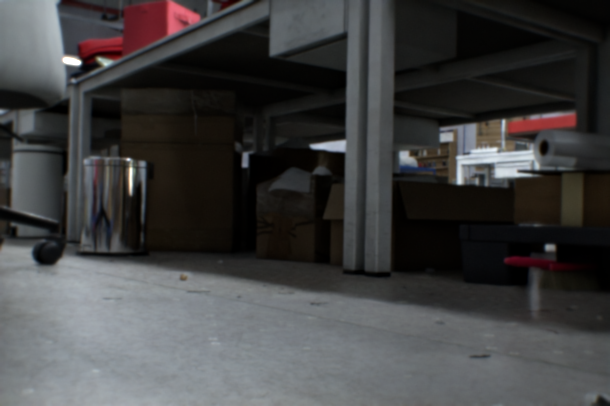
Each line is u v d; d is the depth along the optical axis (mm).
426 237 2133
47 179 4440
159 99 3057
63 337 821
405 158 8823
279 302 1221
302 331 902
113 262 2229
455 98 4045
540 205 1628
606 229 1468
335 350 773
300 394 573
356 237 1897
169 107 3055
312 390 587
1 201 5330
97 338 819
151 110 3056
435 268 2156
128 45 3395
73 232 3821
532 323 1021
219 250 3050
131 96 3058
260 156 3508
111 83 3806
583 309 1209
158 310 1081
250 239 3594
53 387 579
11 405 521
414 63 2324
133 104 3057
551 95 3737
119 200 2586
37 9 1920
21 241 3919
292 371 660
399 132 4622
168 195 3052
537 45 2786
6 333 840
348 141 1929
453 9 2217
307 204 2450
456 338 872
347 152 1931
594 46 2607
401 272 2041
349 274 1909
